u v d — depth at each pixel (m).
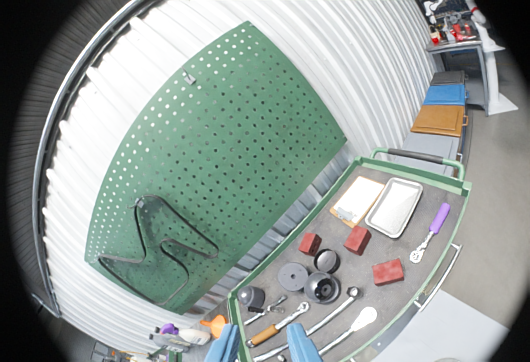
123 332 0.509
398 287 0.255
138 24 0.194
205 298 0.667
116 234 0.382
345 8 0.421
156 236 0.454
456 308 0.129
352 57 0.542
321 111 0.537
